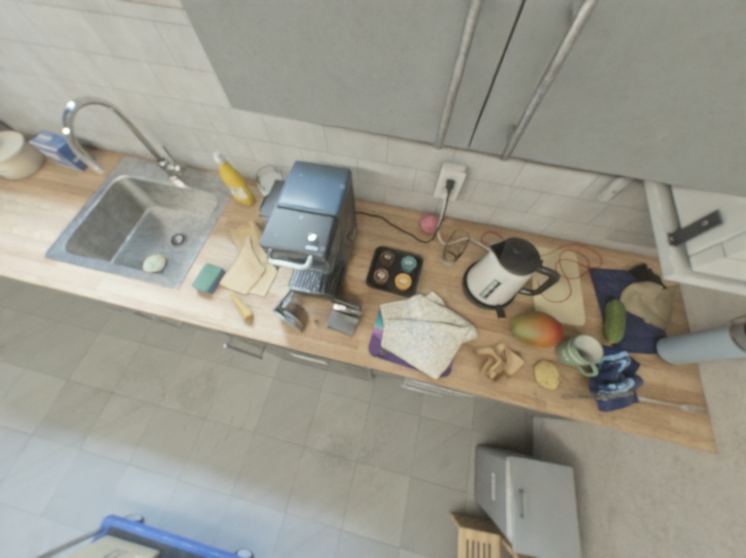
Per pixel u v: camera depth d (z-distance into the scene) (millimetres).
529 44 291
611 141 360
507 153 363
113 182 1098
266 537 1364
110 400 1608
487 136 394
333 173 729
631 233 901
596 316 887
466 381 805
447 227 1021
